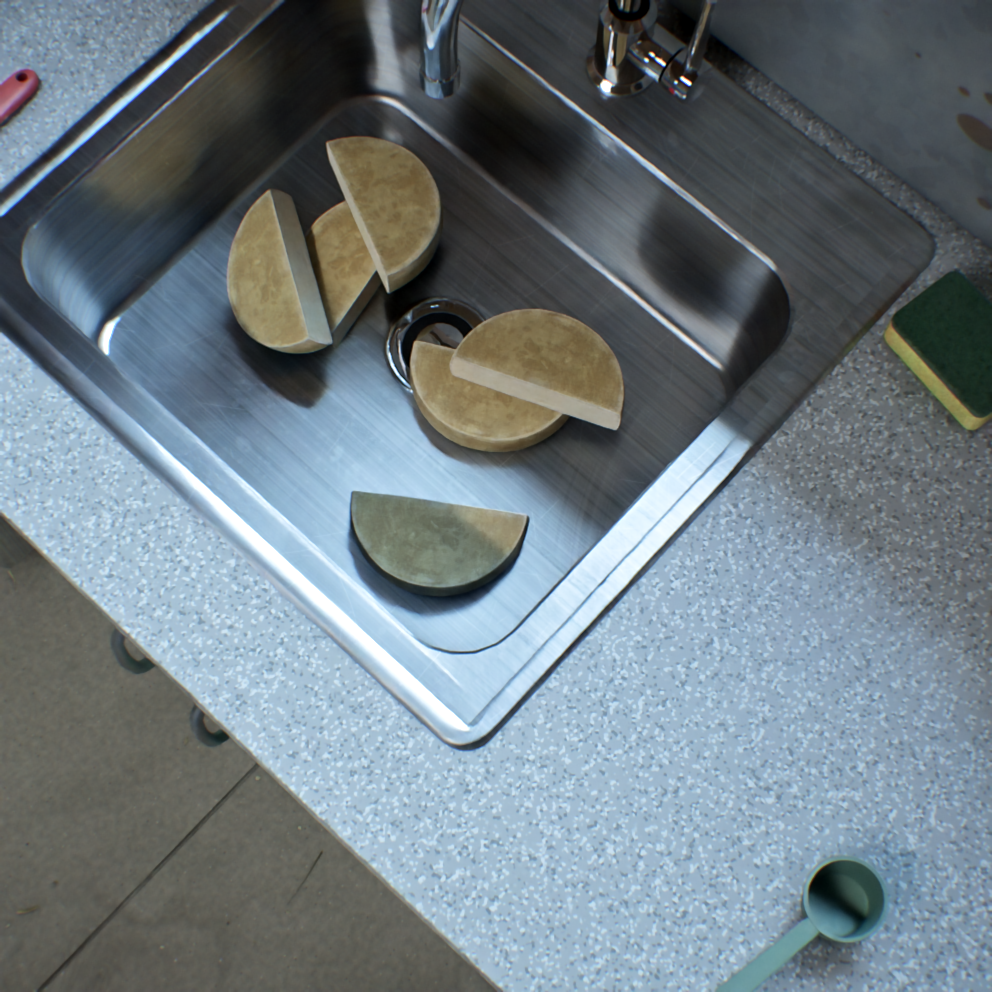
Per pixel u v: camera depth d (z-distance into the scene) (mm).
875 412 1246
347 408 1431
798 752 1166
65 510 1223
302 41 1417
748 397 1248
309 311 1399
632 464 1415
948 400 1234
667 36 1270
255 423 1427
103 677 2114
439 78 1075
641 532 1215
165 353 1447
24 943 2010
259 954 2007
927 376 1239
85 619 2138
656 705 1177
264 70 1402
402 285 1427
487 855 1144
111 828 2054
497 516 1369
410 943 2011
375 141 1456
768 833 1149
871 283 1277
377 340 1451
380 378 1440
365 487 1409
